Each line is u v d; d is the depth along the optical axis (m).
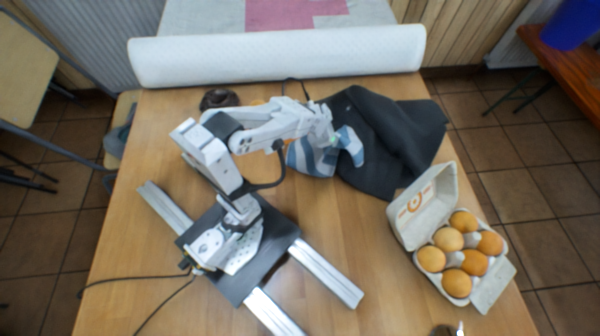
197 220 0.438
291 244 0.423
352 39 0.595
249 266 0.403
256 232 0.415
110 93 0.985
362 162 0.501
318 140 0.396
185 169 0.526
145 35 1.174
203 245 0.352
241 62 0.590
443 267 0.412
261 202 0.456
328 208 0.491
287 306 0.409
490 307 0.390
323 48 0.594
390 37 0.602
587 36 1.111
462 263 0.405
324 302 0.413
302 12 0.804
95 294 0.412
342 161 0.516
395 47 0.609
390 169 0.523
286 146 0.559
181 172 0.523
